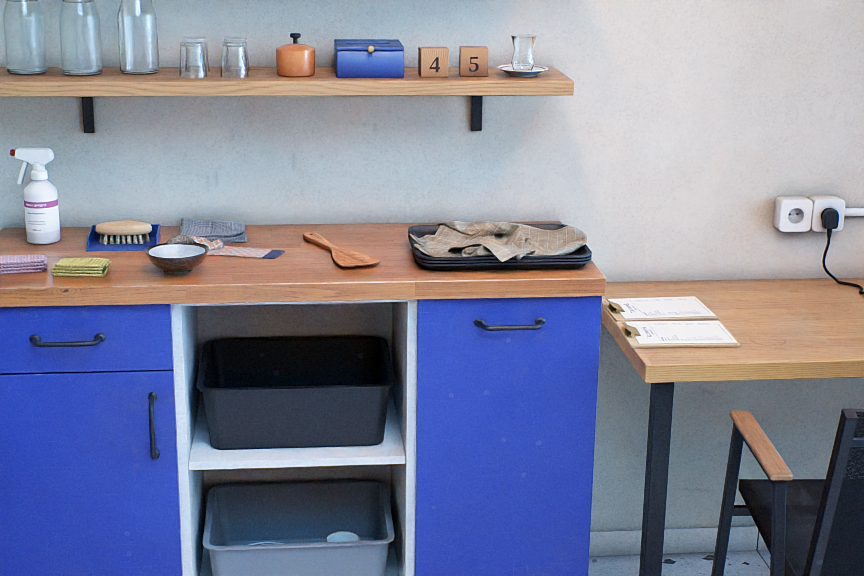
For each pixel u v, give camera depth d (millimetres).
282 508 3325
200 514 3228
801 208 3292
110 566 2908
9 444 2807
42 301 2703
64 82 2837
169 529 2898
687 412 3464
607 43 3173
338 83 2896
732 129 3263
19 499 2844
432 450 2908
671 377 2777
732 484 2840
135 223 3006
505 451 2926
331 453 2948
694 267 3354
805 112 3270
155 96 2866
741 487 2905
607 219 3295
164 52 3075
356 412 2951
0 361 2755
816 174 3317
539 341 2862
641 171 3270
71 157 3121
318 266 2866
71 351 2764
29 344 2751
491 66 3160
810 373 2807
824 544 2399
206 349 3136
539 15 3138
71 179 3135
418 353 2842
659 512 2908
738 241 3346
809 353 2844
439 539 2970
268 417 2934
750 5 3182
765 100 3251
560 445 2936
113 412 2810
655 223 3311
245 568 3030
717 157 3279
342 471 3391
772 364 2792
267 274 2803
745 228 3338
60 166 3124
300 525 3339
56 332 2750
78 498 2857
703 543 3569
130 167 3141
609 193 3277
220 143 3147
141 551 2906
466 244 2913
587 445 2942
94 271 2765
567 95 3198
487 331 2844
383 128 3176
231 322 3252
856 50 3239
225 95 2879
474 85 2927
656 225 3313
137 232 3000
